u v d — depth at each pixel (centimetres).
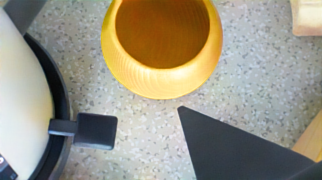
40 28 54.7
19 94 40.7
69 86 52.9
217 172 11.3
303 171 8.7
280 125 52.3
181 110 14.9
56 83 50.8
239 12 55.8
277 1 56.3
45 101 46.3
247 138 11.8
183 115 14.6
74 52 54.0
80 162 50.7
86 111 52.2
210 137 12.7
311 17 52.5
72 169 50.4
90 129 47.4
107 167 50.6
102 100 52.6
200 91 53.1
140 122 52.0
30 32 54.5
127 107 52.4
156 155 51.1
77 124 47.5
